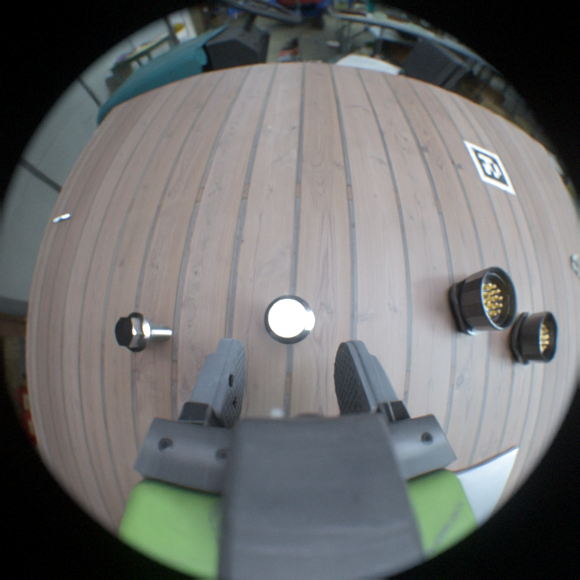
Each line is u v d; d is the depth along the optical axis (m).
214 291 0.183
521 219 0.186
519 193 0.195
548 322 0.122
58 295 0.195
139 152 0.233
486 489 0.112
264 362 0.170
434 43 0.349
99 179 0.231
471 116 0.232
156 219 0.203
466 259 0.178
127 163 0.230
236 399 0.087
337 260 0.184
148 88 0.464
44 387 0.168
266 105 0.234
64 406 0.163
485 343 0.160
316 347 0.171
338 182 0.200
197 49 0.375
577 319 0.147
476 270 0.176
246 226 0.194
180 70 0.428
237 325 0.177
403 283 0.177
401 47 1.590
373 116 0.223
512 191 0.195
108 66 0.990
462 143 0.213
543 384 0.139
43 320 0.189
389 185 0.198
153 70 0.406
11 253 0.749
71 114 0.925
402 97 0.236
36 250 1.036
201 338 0.176
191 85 0.270
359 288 0.178
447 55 0.325
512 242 0.180
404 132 0.216
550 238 0.178
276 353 0.171
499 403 0.145
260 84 0.251
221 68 0.503
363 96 0.235
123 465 0.149
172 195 0.208
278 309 0.122
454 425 0.147
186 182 0.211
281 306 0.122
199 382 0.075
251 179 0.205
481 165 0.204
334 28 2.102
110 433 0.157
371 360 0.091
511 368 0.151
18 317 0.874
